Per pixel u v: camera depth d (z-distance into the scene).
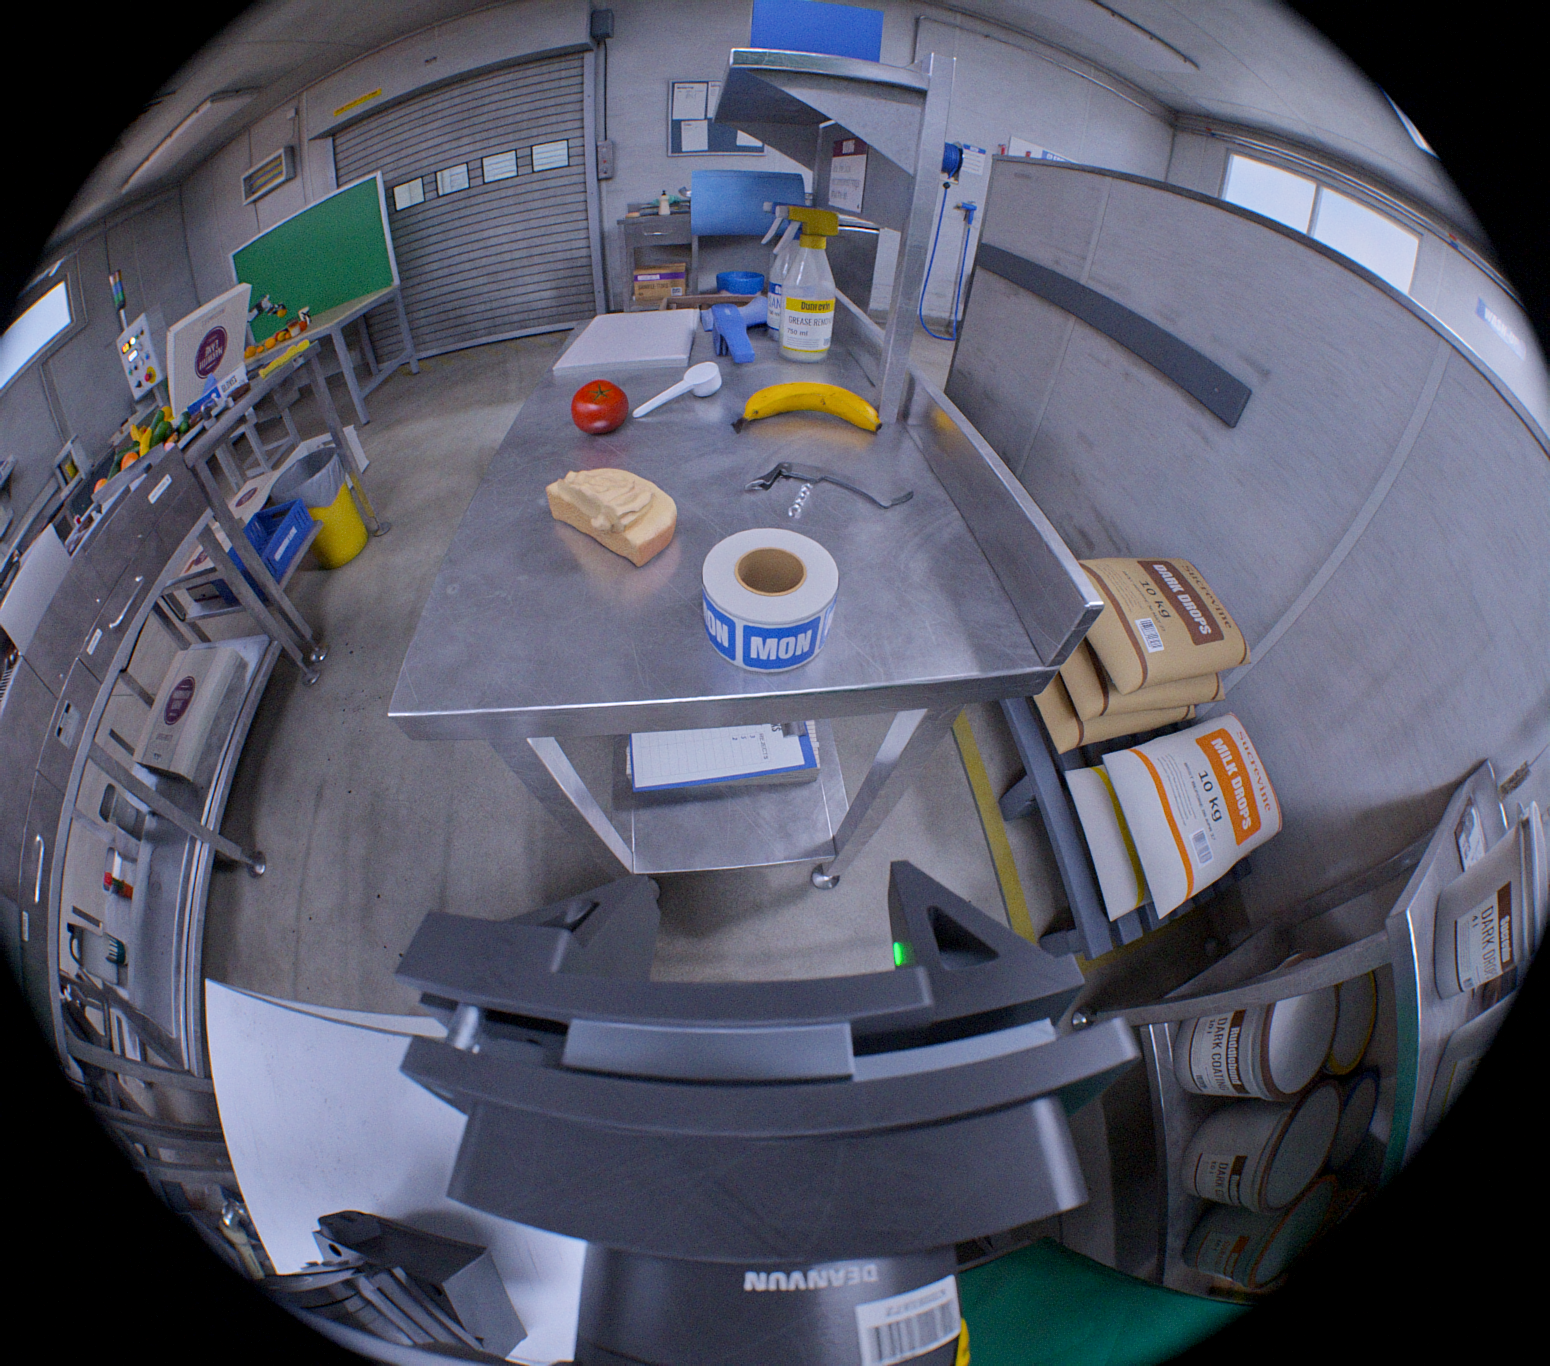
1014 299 1.640
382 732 1.171
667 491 0.459
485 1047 0.055
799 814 0.880
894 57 1.773
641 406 0.561
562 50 1.420
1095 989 0.840
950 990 0.078
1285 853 0.721
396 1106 0.158
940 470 0.490
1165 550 1.174
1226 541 0.943
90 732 0.334
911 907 0.100
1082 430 1.455
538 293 2.999
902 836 1.103
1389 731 0.468
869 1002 0.057
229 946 0.667
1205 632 0.811
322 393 1.190
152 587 0.562
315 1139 0.115
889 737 0.549
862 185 0.474
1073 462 1.538
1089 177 0.975
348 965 0.764
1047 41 1.382
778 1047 0.054
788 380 0.641
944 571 0.408
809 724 0.932
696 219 0.670
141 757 0.677
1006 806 1.116
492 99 1.651
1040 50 1.489
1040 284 1.424
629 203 2.626
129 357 0.569
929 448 0.508
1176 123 1.611
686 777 0.849
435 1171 0.135
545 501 0.447
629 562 0.397
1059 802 0.949
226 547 1.095
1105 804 0.845
